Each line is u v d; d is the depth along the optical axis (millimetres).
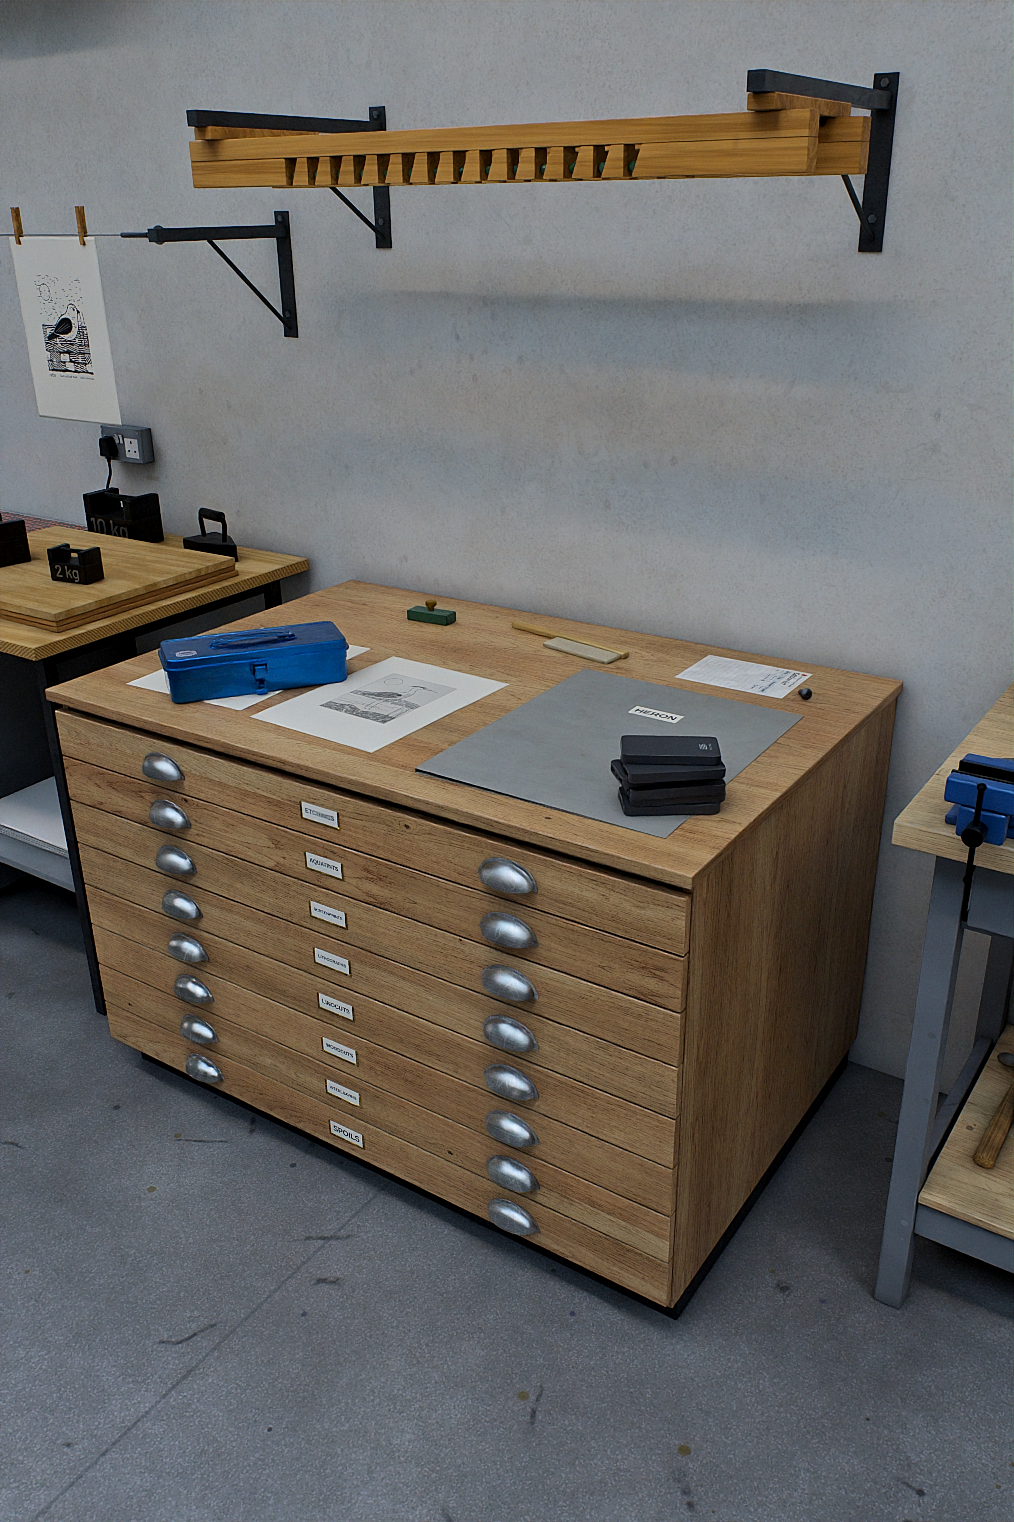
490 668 2381
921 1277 2126
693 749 1787
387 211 2566
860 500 2233
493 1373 1962
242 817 2126
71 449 3381
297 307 2786
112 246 3035
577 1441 1853
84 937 2775
